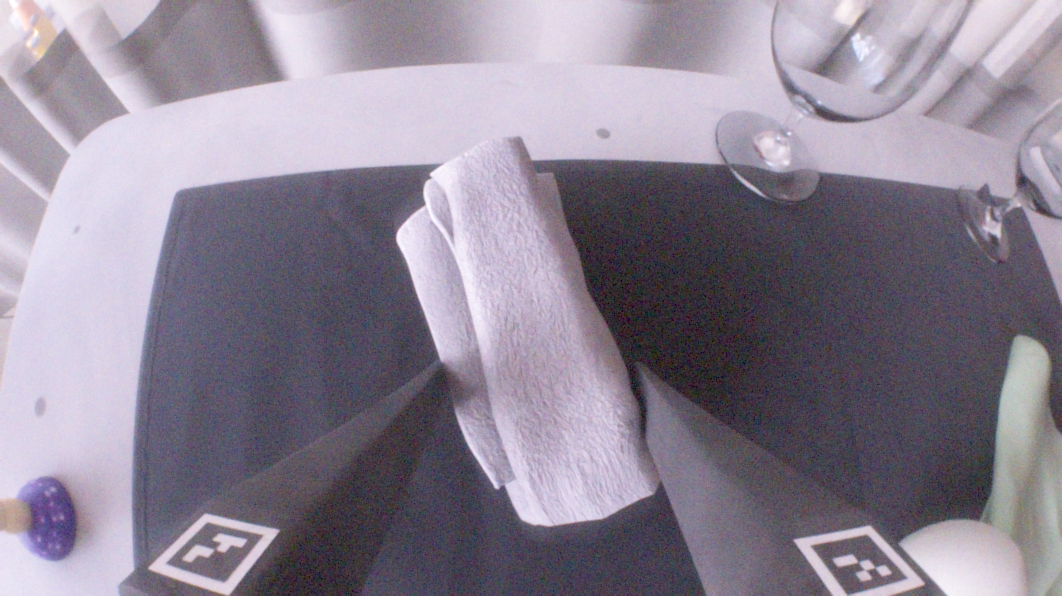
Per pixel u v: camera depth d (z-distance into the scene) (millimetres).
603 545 160
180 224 195
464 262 156
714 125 245
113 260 185
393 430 102
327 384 174
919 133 276
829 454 178
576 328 148
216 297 183
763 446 178
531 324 148
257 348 177
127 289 181
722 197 224
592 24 404
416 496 162
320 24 349
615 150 229
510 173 162
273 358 176
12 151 347
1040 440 163
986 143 295
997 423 189
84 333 170
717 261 209
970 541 107
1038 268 243
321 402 171
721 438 91
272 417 167
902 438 183
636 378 153
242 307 183
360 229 200
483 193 160
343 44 379
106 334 171
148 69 328
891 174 251
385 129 224
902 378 195
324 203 204
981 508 169
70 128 356
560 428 139
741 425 181
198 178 206
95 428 155
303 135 220
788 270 211
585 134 232
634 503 167
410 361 181
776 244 216
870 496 171
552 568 156
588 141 230
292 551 55
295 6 326
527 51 477
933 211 243
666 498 168
